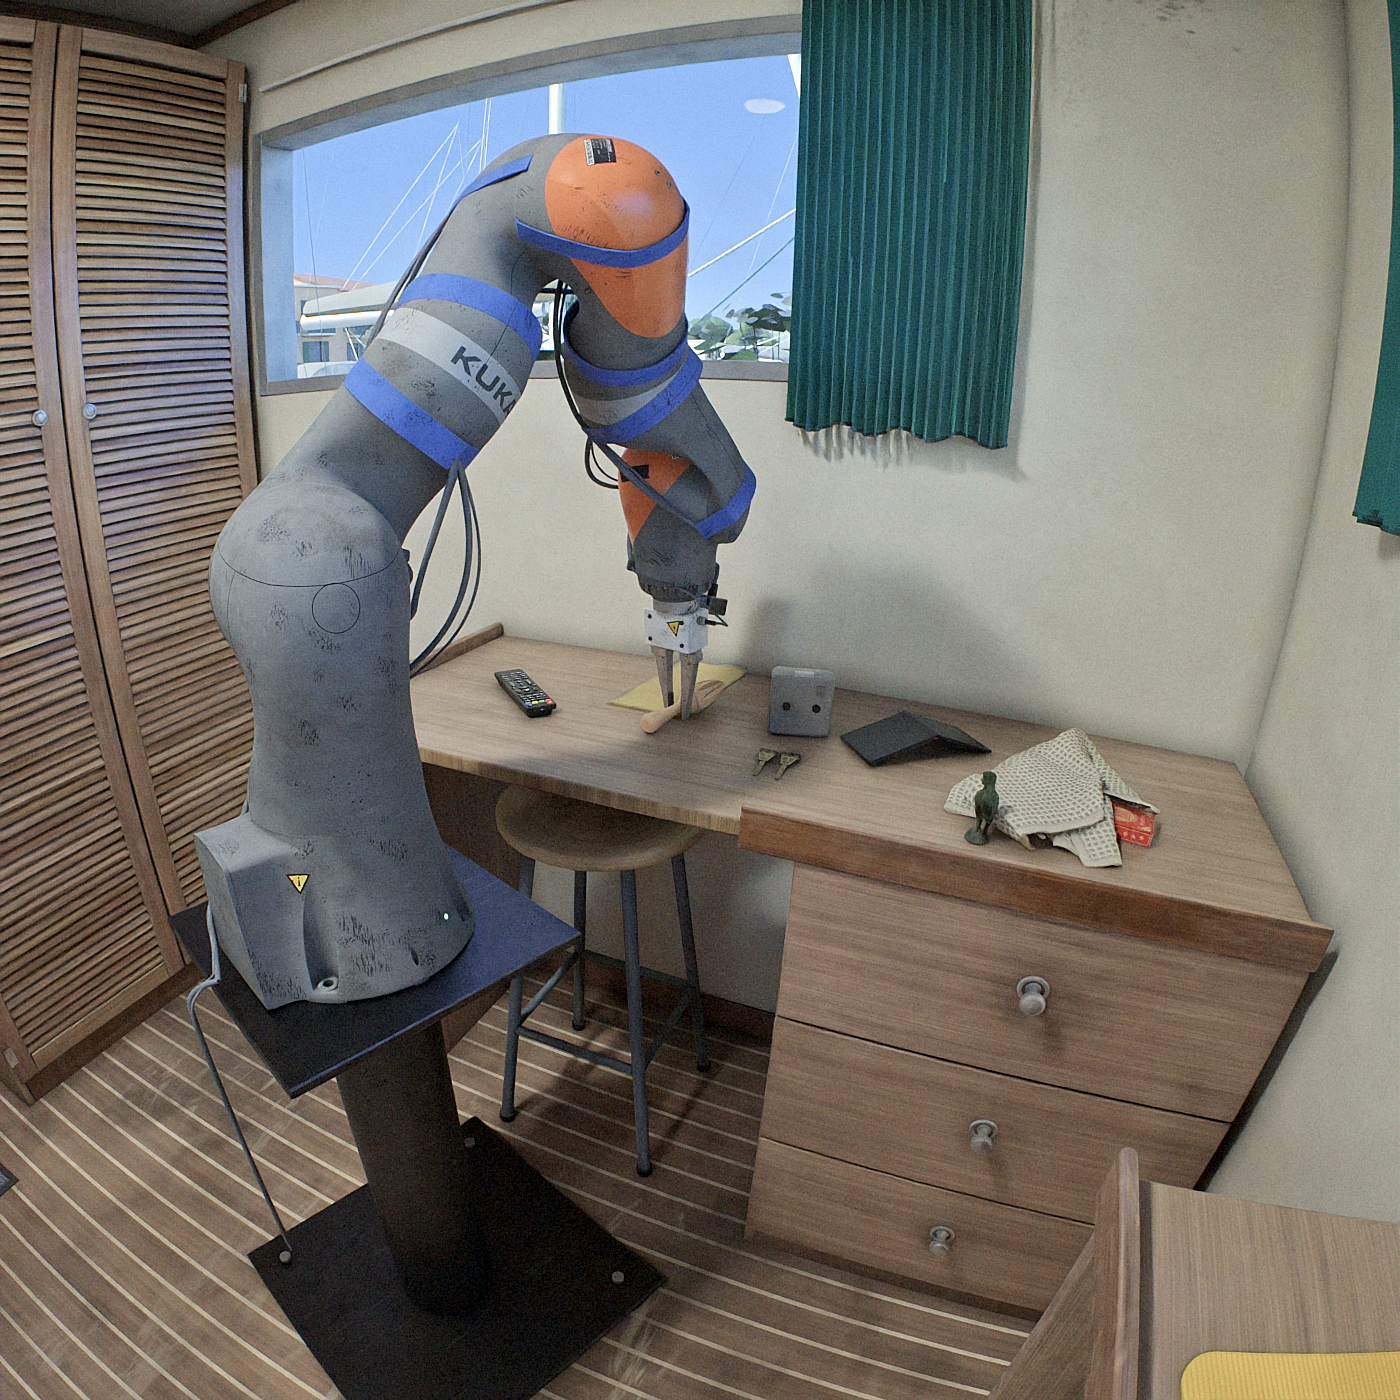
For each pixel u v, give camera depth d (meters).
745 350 1.279
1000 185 0.879
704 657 1.370
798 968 0.930
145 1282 1.018
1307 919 0.711
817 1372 0.987
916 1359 0.996
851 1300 1.093
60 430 1.145
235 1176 1.234
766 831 0.871
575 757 1.029
